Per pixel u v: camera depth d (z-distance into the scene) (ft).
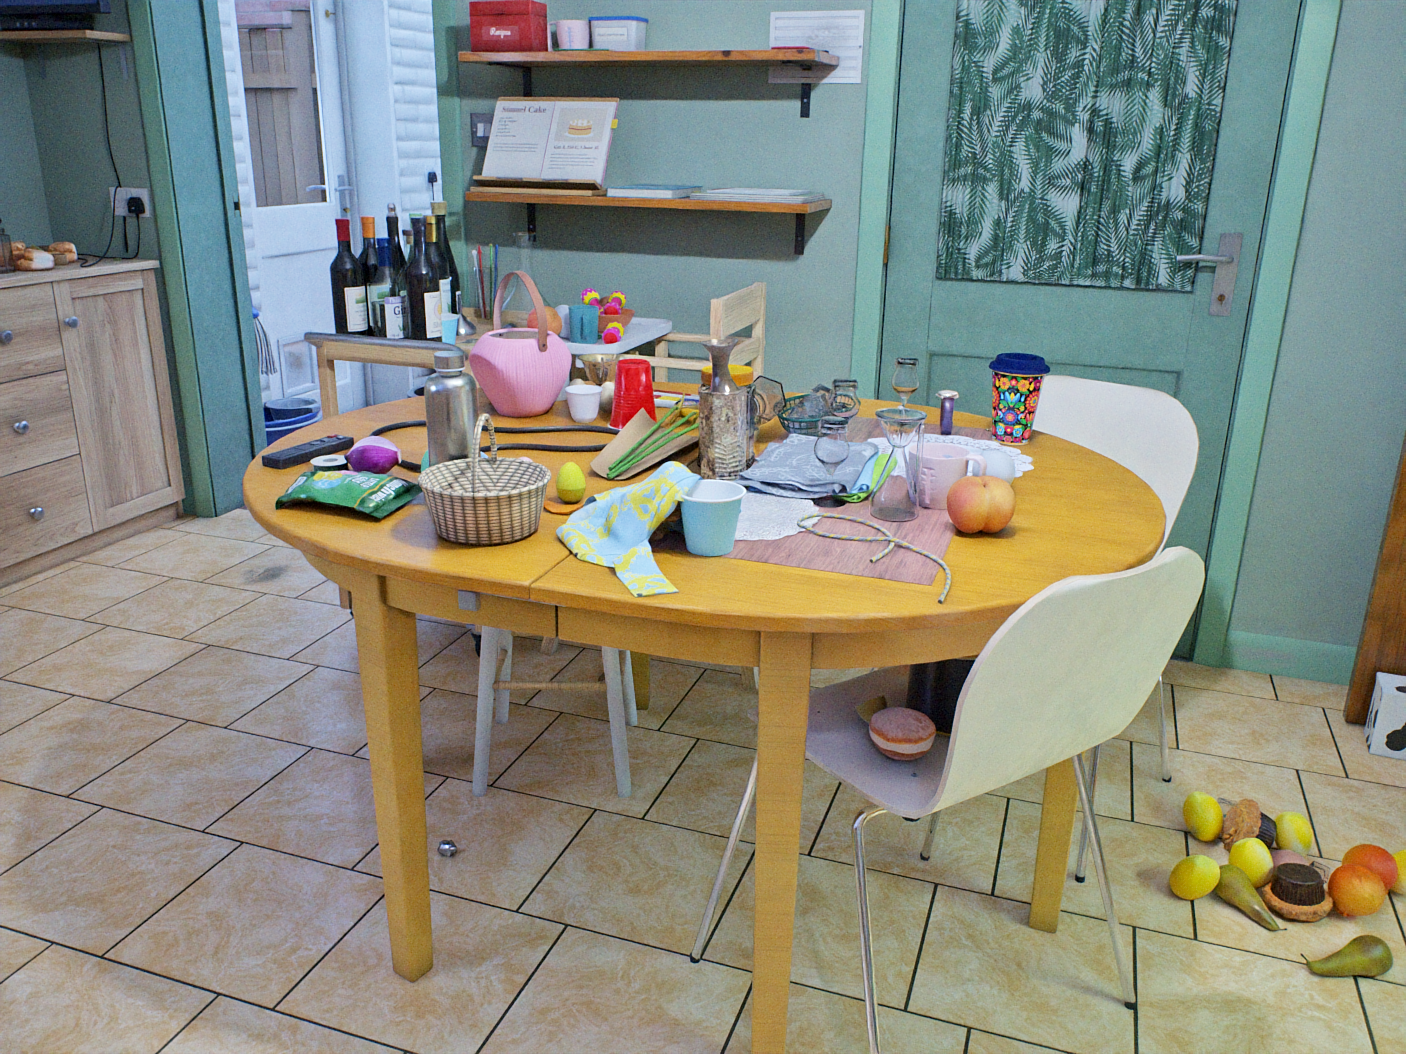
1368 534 8.722
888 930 6.204
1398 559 7.995
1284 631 9.145
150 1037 5.400
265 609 10.198
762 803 4.697
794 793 4.673
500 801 7.338
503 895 6.440
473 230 10.476
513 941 6.074
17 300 10.232
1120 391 7.459
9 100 11.507
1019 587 4.479
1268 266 8.369
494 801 7.337
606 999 5.679
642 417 6.608
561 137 9.447
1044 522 5.241
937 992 5.760
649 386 6.713
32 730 8.108
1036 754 4.660
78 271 10.757
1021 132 8.642
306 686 8.807
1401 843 7.046
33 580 10.764
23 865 6.634
